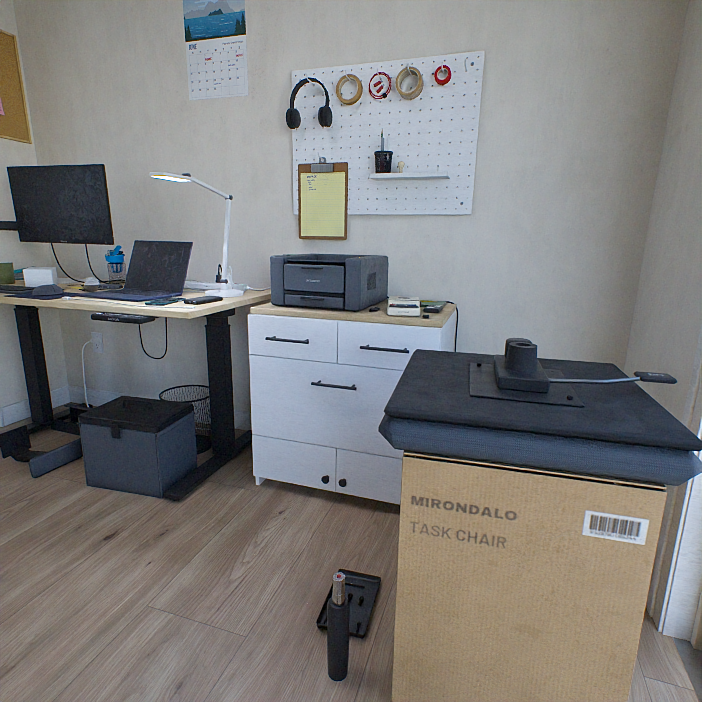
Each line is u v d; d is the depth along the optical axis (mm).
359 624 1193
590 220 1695
